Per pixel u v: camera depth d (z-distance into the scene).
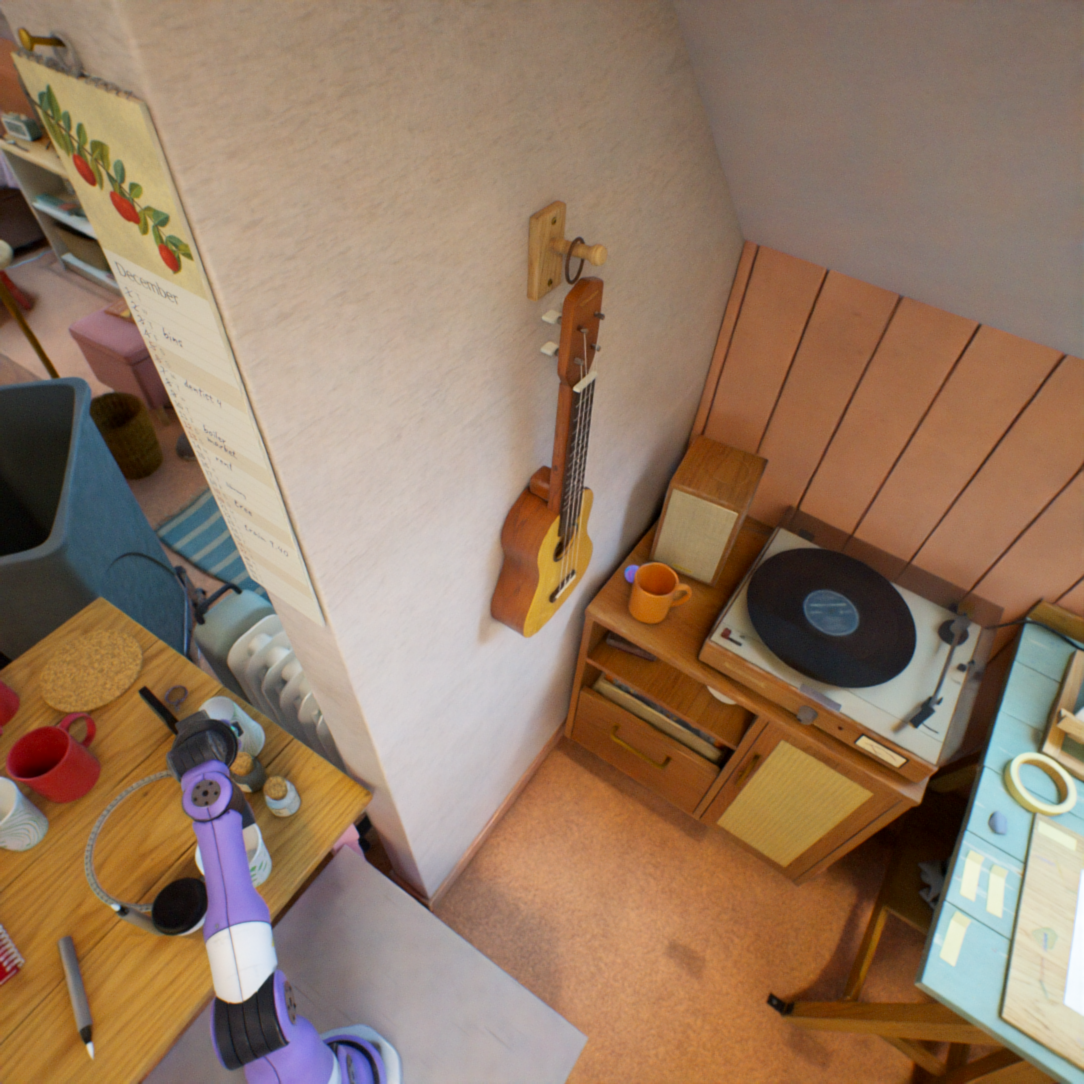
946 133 0.641
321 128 0.398
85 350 2.471
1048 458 1.113
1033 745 1.129
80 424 1.364
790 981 1.584
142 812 1.016
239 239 0.389
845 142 0.735
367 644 0.749
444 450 0.689
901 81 0.601
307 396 0.494
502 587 0.970
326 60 0.380
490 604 1.001
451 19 0.437
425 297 0.550
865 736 1.165
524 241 0.627
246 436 0.483
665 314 1.026
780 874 1.731
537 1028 0.983
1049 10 0.467
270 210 0.397
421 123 0.459
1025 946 0.932
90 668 1.149
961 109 0.600
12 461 1.531
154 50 0.309
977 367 1.086
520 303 0.673
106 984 0.882
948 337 1.083
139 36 0.302
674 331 1.098
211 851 0.657
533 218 0.612
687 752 1.556
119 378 2.478
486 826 1.699
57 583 1.244
